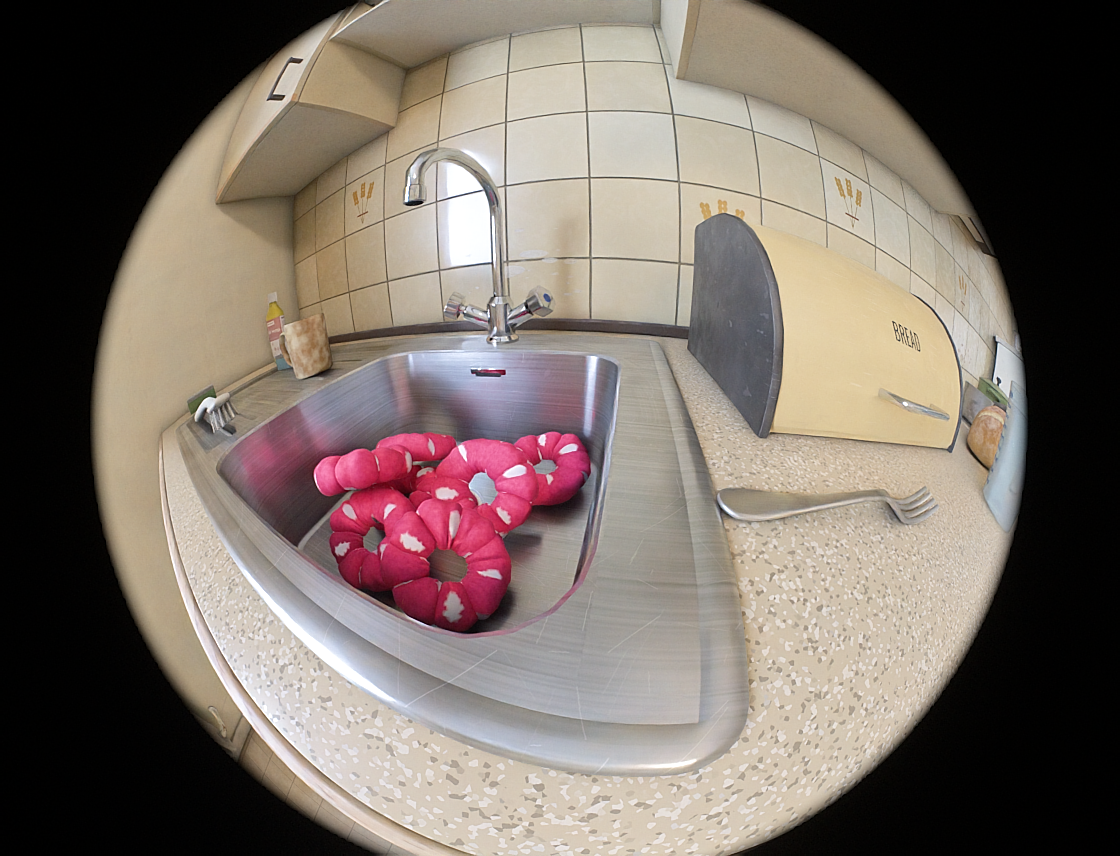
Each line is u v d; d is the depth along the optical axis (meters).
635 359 0.336
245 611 0.054
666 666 0.063
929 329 0.114
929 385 0.116
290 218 0.473
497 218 0.343
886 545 0.075
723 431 0.189
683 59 0.155
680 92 0.239
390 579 0.174
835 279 0.147
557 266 0.468
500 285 0.391
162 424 0.199
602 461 0.377
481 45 0.208
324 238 0.507
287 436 0.247
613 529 0.116
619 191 0.380
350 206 0.457
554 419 0.410
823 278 0.149
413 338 0.516
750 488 0.134
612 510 0.125
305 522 0.263
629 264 0.440
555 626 0.079
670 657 0.065
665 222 0.389
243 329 0.447
